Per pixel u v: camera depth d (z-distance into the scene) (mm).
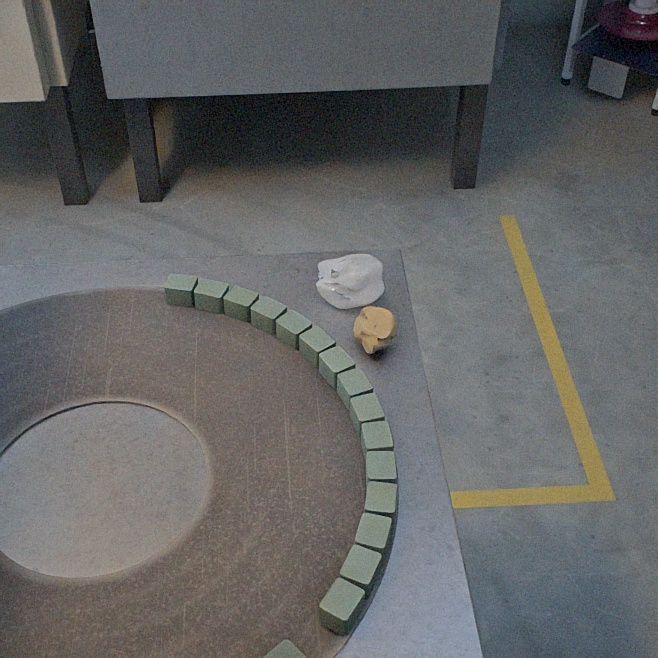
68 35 2359
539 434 1991
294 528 836
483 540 1804
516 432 1995
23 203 2594
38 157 2755
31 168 2714
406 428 922
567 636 1662
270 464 887
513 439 1981
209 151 2772
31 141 2815
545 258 2406
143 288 1069
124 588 795
